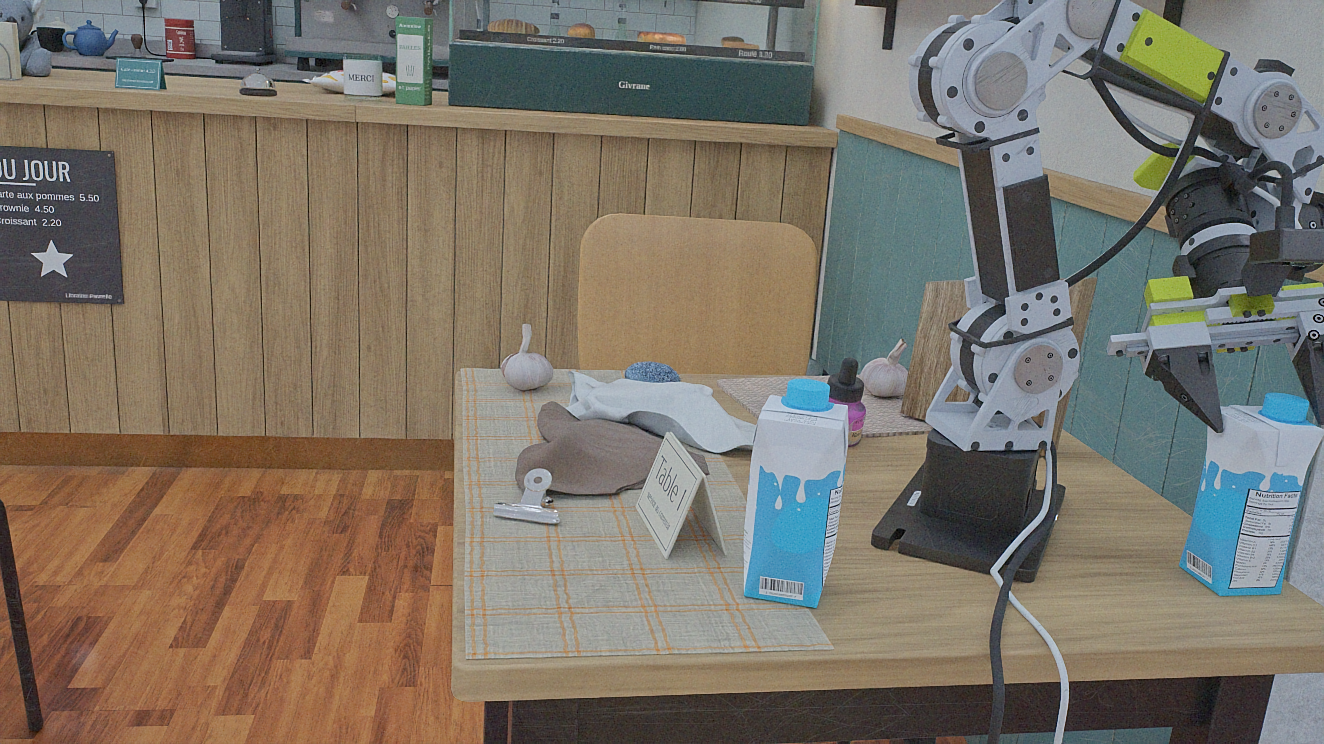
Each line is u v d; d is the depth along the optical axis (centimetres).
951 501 96.1
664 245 195.0
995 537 93.9
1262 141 91.2
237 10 452.3
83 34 437.2
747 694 81.9
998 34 84.7
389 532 264.2
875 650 77.3
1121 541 97.7
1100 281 158.3
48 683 197.7
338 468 298.4
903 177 236.5
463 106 284.3
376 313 287.3
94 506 267.2
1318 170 93.0
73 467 288.4
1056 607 85.1
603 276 194.7
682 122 280.9
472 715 196.8
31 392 281.7
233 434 291.2
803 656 75.9
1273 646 81.8
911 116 236.5
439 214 282.4
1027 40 85.3
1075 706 86.9
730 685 75.3
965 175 93.4
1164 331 89.6
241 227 277.2
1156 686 87.7
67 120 265.4
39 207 269.2
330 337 287.5
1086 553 94.8
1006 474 93.6
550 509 93.6
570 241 288.5
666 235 195.1
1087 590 88.2
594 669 73.3
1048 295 91.0
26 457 287.1
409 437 297.4
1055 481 96.2
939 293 121.1
